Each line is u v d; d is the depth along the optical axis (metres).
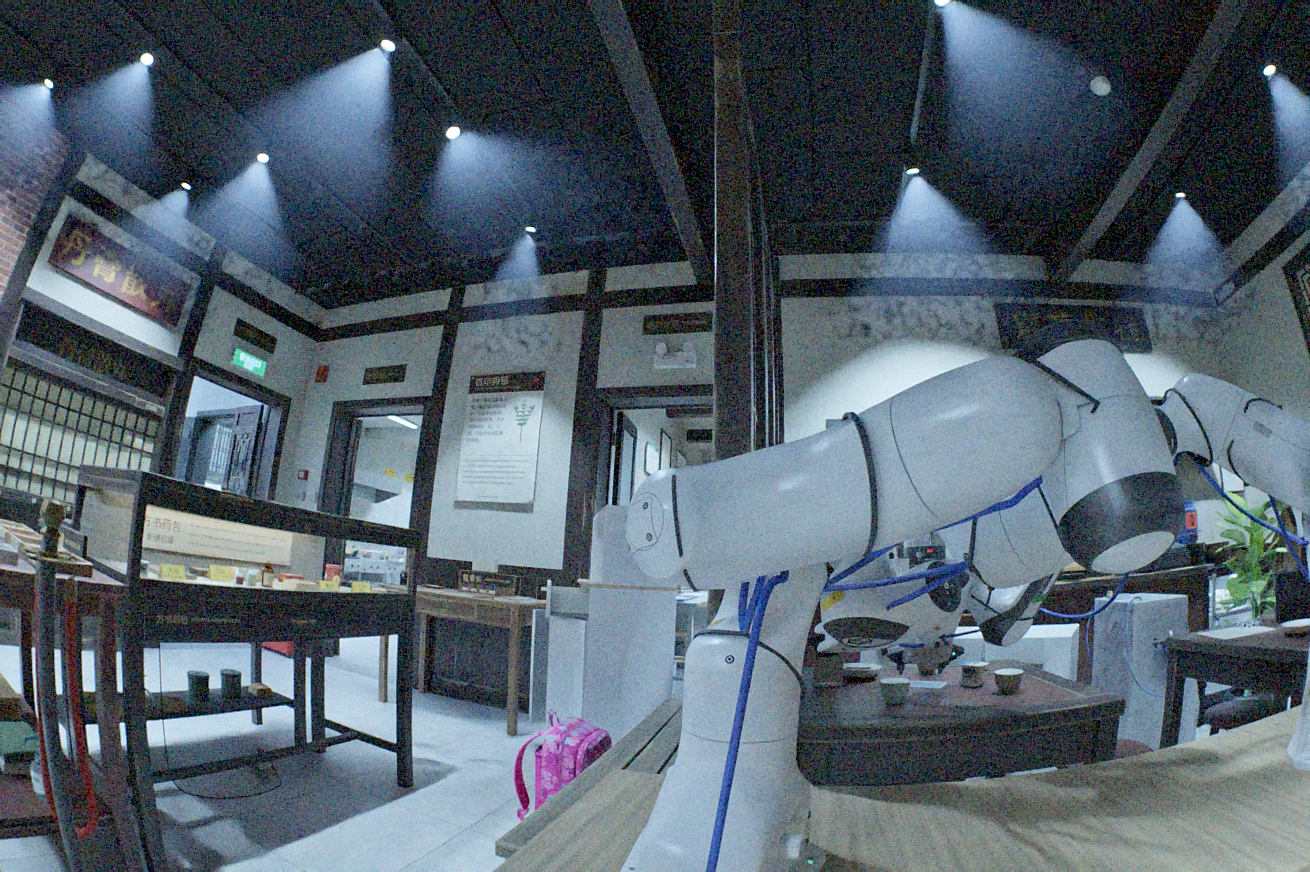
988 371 0.334
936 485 0.348
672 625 2.396
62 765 0.459
